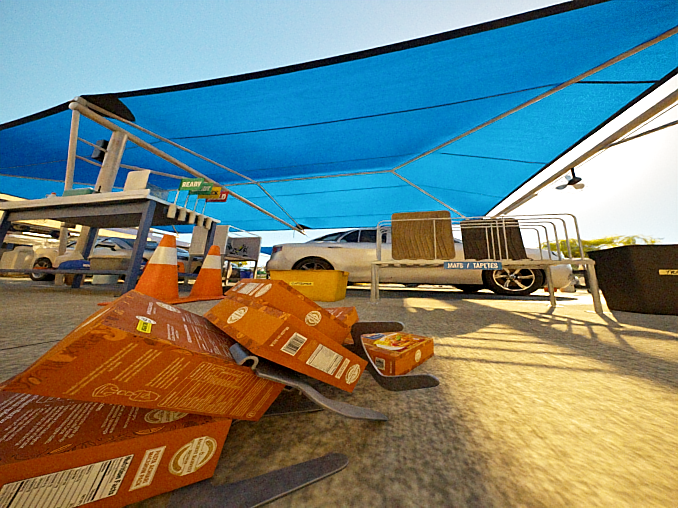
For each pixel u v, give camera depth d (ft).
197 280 4.137
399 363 0.866
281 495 0.372
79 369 0.298
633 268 3.418
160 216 5.785
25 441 0.315
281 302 0.670
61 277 7.450
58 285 7.386
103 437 0.342
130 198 4.550
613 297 3.755
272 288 0.655
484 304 4.376
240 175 16.155
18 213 5.528
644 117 7.596
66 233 7.568
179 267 5.522
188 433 0.388
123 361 0.327
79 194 5.112
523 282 9.134
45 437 0.327
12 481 0.275
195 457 0.388
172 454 0.370
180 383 0.376
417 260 4.040
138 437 0.351
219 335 0.599
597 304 3.328
